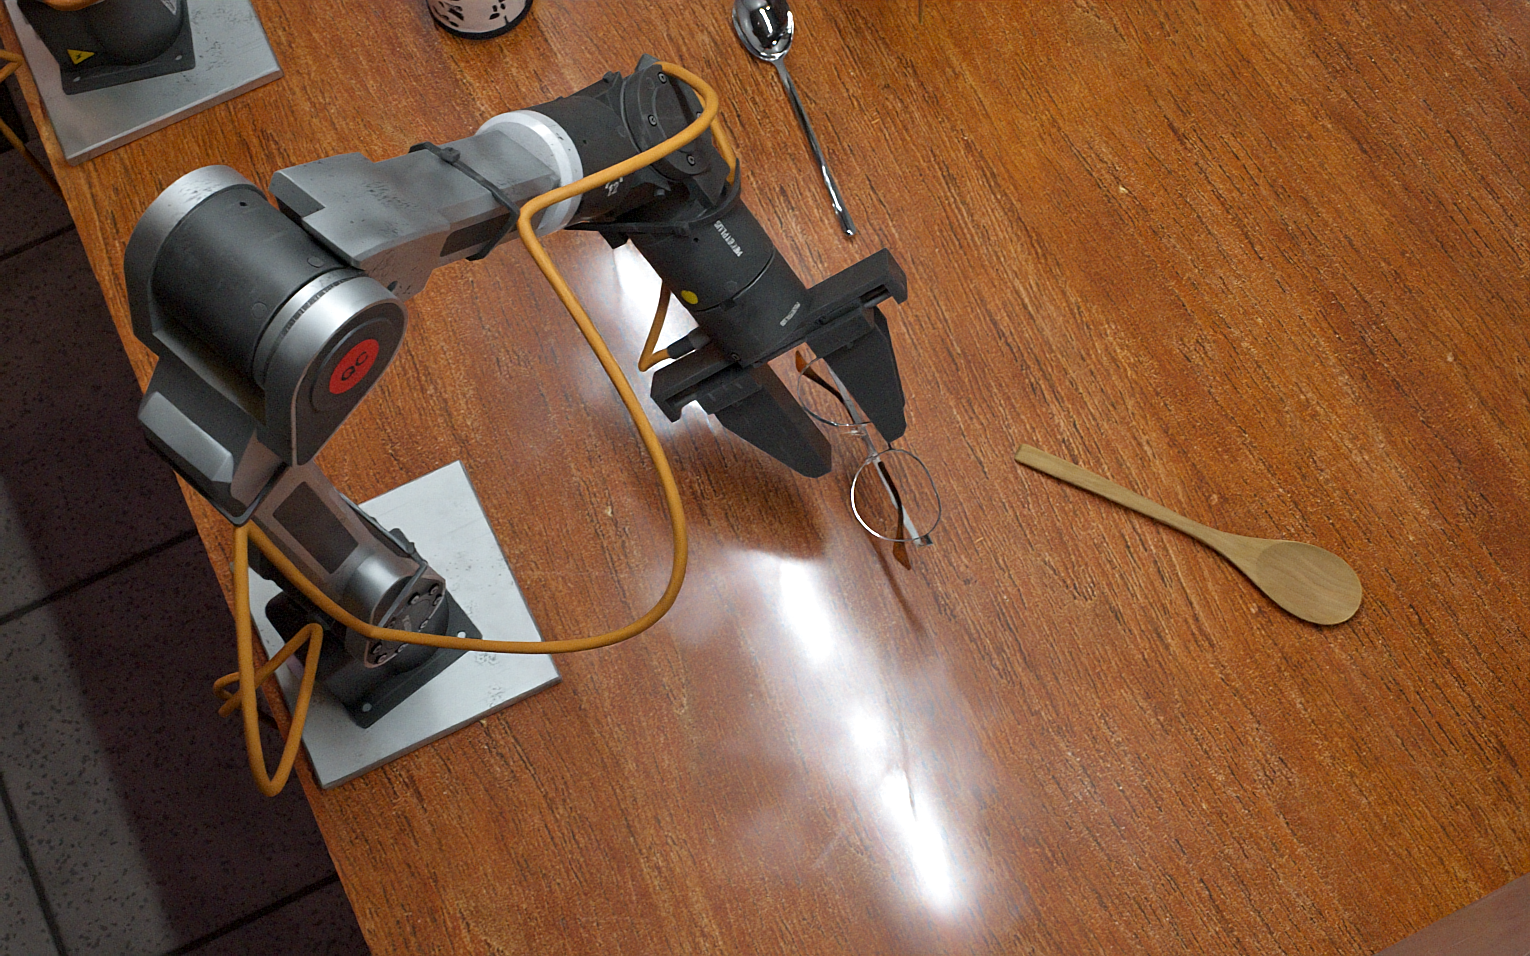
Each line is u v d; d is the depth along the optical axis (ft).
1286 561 3.428
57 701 5.898
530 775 3.365
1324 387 3.559
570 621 3.454
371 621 2.855
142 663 5.930
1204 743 3.349
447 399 3.601
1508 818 3.290
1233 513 3.484
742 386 3.037
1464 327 3.590
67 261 6.390
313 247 2.151
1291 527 3.473
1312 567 3.426
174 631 5.961
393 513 3.486
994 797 3.329
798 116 3.741
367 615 2.844
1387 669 3.382
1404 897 3.252
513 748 3.381
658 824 3.331
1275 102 3.757
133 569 6.031
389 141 3.783
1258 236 3.663
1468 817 3.293
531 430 3.576
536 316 3.651
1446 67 3.772
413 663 3.343
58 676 5.923
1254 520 3.479
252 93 3.827
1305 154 3.718
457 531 3.471
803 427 3.142
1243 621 3.418
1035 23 3.829
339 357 2.114
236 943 5.643
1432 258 3.638
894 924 3.264
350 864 3.323
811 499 3.516
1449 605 3.417
